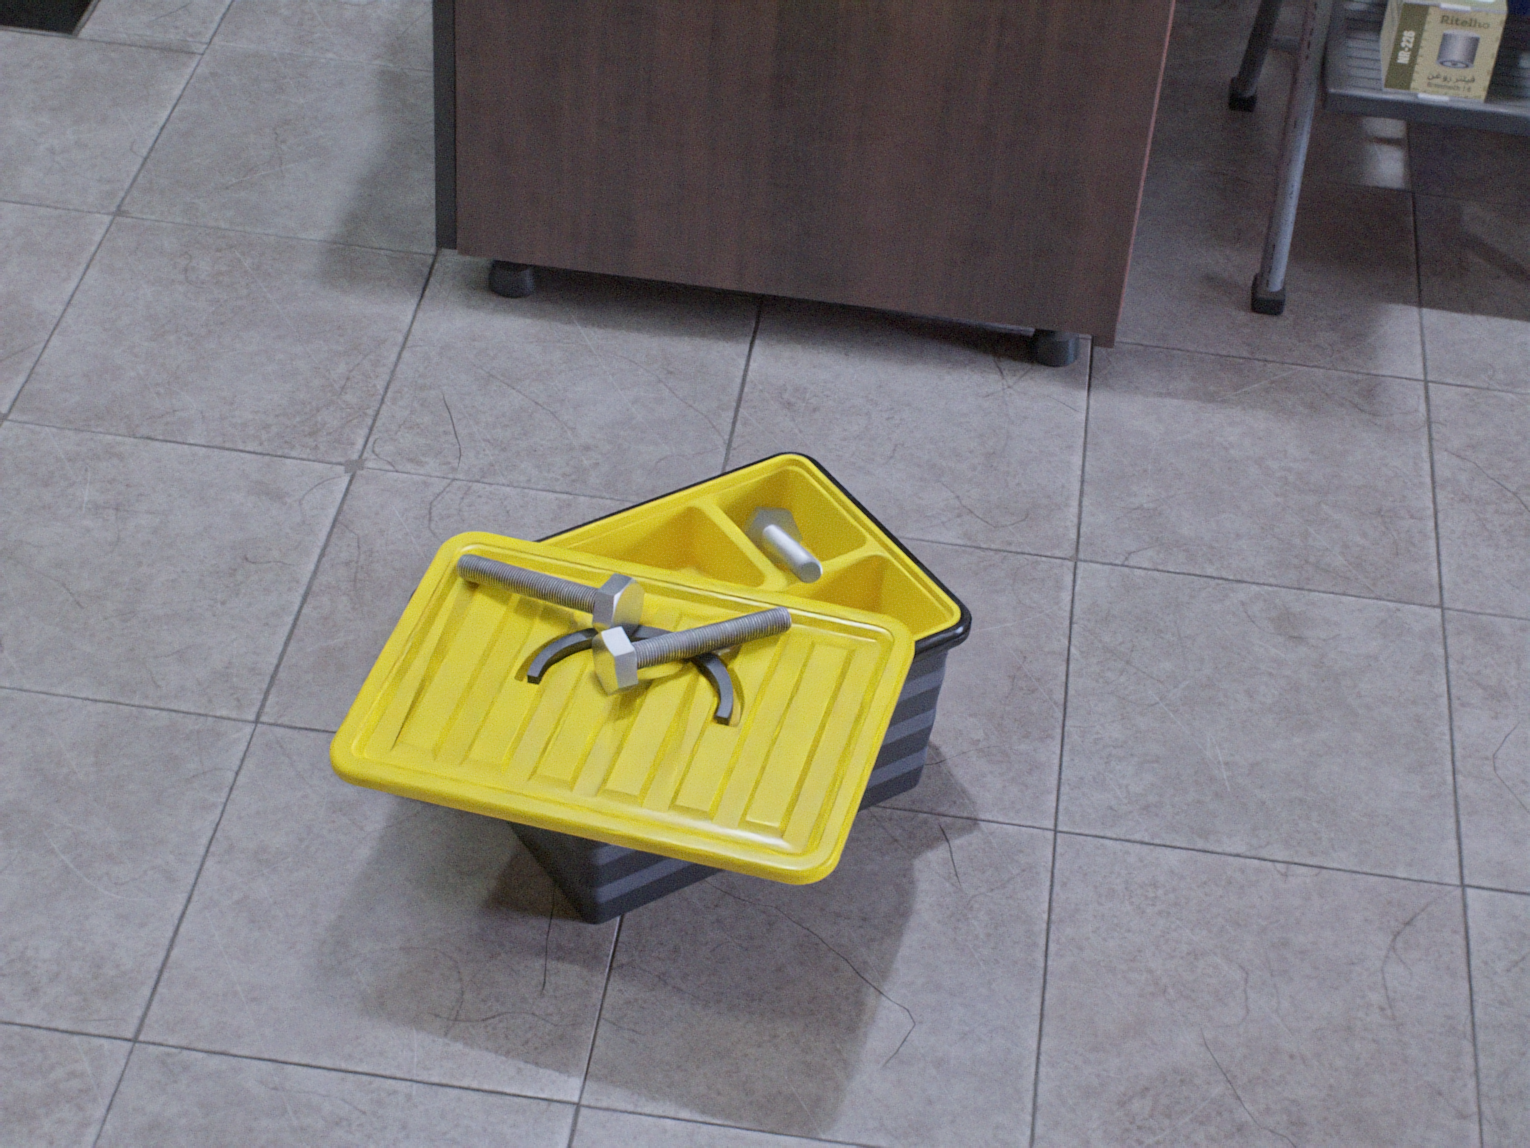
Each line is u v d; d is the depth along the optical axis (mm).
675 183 2343
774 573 1996
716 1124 1814
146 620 2131
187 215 2530
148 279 2454
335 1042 1842
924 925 1952
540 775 1817
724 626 1886
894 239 2351
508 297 2467
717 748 1835
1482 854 2037
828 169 2316
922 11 2215
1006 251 2344
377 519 2235
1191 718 2124
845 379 2411
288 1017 1855
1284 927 1971
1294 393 2437
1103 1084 1857
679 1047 1858
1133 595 2225
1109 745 2097
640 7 2244
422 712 1855
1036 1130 1825
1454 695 2162
